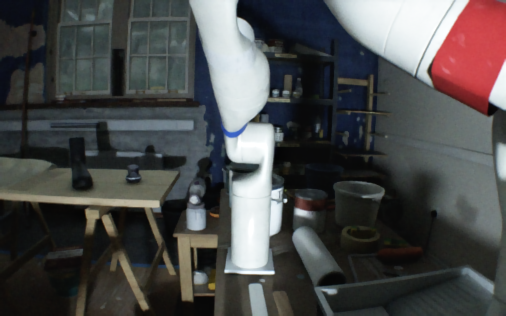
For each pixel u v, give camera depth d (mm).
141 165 2729
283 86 2737
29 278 1636
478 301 413
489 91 131
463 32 137
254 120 2483
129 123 2710
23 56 2531
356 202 847
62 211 2838
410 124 2342
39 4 2461
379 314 461
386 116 2539
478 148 1573
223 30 303
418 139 2228
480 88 135
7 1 2408
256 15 2700
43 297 1478
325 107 2905
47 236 1773
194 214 1414
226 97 426
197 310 1566
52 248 1656
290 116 2888
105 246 2239
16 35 2485
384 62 2749
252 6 2682
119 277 1822
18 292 1470
